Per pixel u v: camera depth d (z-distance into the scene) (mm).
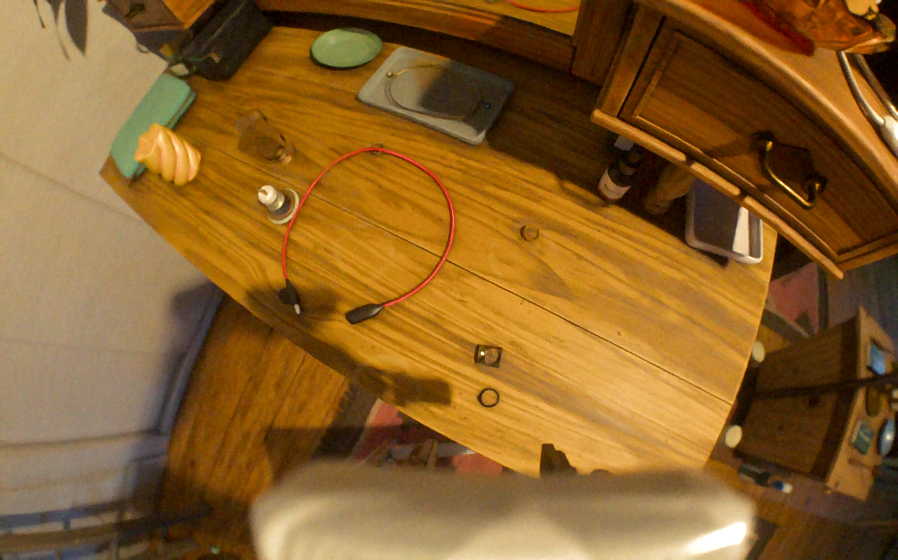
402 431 1045
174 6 318
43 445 511
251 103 483
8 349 399
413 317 383
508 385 357
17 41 184
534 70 433
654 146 232
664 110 201
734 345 331
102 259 663
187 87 485
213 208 447
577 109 414
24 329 440
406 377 370
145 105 499
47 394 546
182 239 445
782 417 661
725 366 328
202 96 510
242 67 510
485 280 382
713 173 220
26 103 285
